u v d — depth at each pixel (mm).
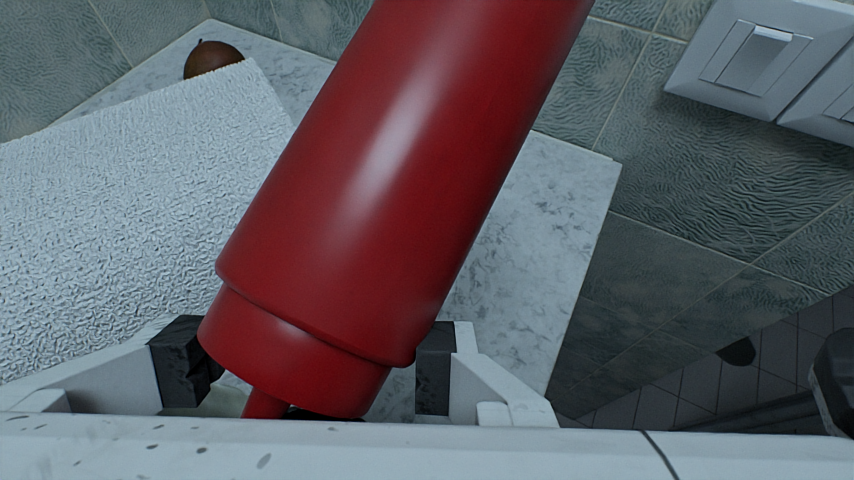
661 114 368
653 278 536
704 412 1133
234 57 416
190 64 405
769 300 471
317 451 54
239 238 87
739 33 287
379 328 82
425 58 86
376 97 85
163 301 252
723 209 410
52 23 410
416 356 92
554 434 58
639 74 351
